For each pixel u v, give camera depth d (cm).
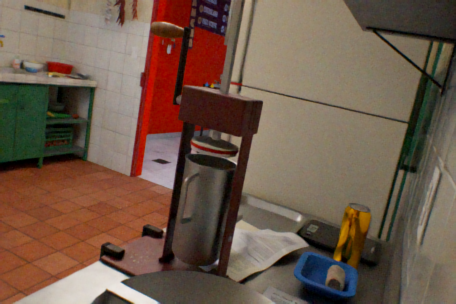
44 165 400.5
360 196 130.3
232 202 73.5
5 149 348.5
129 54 405.6
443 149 65.2
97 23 419.9
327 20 129.3
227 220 74.1
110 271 75.9
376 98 125.2
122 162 423.6
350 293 80.2
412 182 132.9
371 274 98.0
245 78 143.9
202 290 45.8
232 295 45.4
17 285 208.1
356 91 127.6
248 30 142.1
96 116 433.3
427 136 118.9
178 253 76.3
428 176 79.5
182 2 602.9
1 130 340.4
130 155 417.9
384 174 126.3
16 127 353.1
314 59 132.4
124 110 415.5
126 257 80.5
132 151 416.2
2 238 250.2
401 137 123.1
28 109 359.5
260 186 145.5
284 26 135.7
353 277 87.5
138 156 420.2
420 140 157.1
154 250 85.7
